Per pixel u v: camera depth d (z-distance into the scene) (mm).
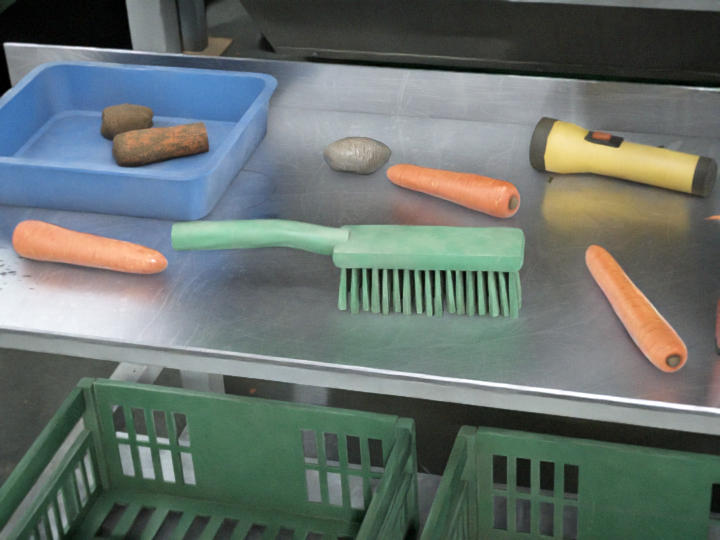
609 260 1214
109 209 1366
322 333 1190
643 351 1123
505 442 1618
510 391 1119
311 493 1813
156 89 1517
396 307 1203
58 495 1854
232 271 1278
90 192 1359
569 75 2497
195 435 1738
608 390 1105
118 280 1276
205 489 1779
